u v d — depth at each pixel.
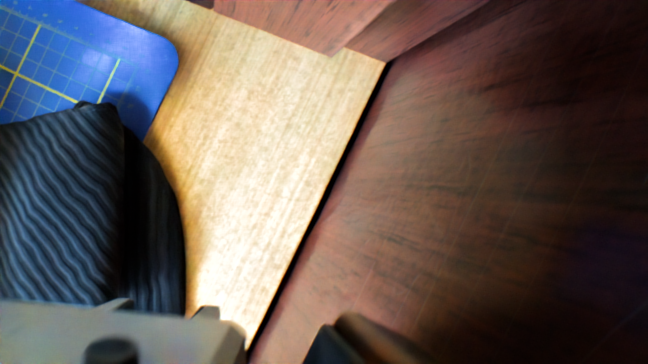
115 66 0.205
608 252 0.060
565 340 0.060
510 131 0.091
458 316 0.080
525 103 0.090
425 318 0.089
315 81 0.190
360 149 0.175
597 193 0.065
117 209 0.183
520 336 0.066
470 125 0.106
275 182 0.189
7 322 0.056
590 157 0.069
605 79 0.074
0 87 0.216
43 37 0.214
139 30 0.205
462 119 0.111
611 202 0.062
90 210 0.181
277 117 0.192
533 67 0.093
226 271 0.189
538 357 0.062
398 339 0.077
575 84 0.080
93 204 0.182
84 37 0.210
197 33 0.202
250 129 0.193
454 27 0.142
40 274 0.184
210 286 0.190
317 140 0.187
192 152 0.197
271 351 0.165
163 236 0.192
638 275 0.054
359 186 0.157
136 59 0.204
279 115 0.192
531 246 0.072
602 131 0.070
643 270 0.054
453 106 0.118
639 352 0.050
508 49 0.106
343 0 0.120
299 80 0.191
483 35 0.121
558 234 0.068
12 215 0.196
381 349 0.069
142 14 0.208
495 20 0.119
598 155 0.068
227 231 0.191
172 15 0.206
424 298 0.092
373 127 0.172
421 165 0.120
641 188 0.059
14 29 0.218
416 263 0.101
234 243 0.190
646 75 0.067
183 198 0.196
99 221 0.181
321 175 0.186
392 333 0.080
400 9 0.142
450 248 0.091
